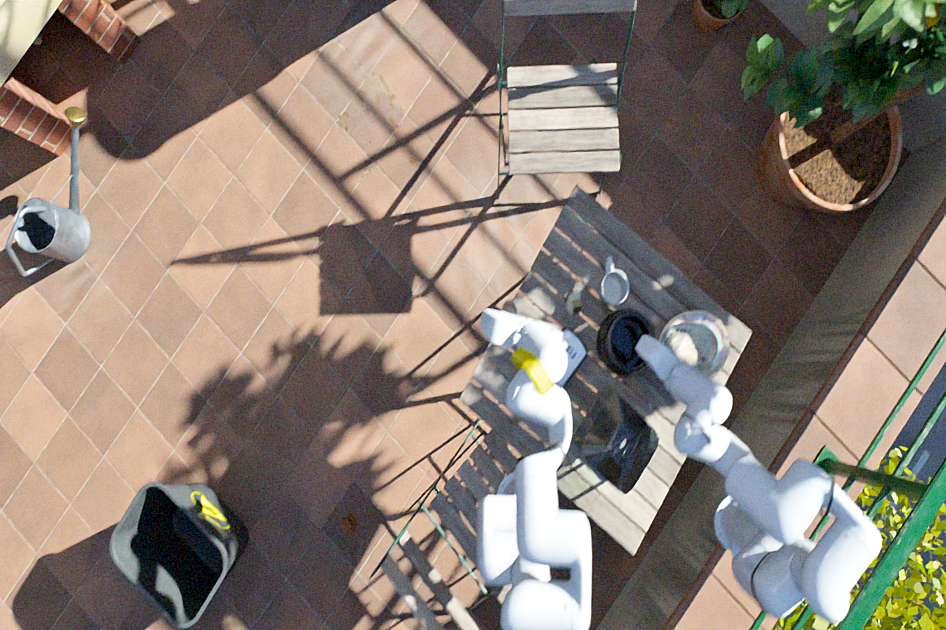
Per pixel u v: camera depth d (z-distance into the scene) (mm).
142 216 2745
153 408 2699
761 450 2271
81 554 2674
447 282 2694
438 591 1932
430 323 2687
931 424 1752
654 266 1948
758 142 2690
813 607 1318
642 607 2356
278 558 2651
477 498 2179
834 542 1322
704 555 2180
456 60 2744
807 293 2650
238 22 2780
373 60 2754
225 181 2743
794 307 2649
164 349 2712
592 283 1950
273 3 2780
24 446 2706
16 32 2197
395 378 2678
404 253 2705
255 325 2706
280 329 2703
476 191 2711
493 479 2180
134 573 2304
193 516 2292
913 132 2583
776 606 1480
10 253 2461
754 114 2696
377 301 2698
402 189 2720
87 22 2485
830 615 1311
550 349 1464
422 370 2677
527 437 1930
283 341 2700
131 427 2697
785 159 2322
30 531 2685
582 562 1313
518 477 1397
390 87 2746
